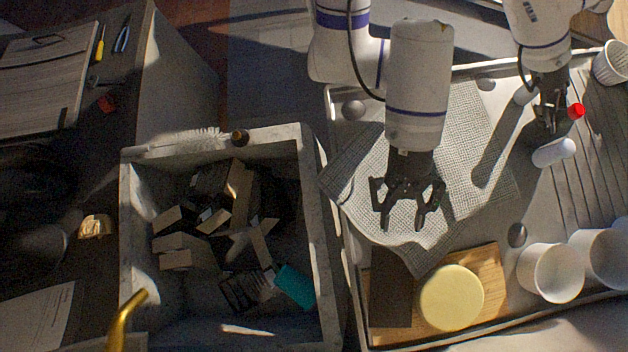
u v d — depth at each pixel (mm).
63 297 665
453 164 655
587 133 676
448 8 1854
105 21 1014
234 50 1799
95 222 694
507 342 465
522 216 618
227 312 781
